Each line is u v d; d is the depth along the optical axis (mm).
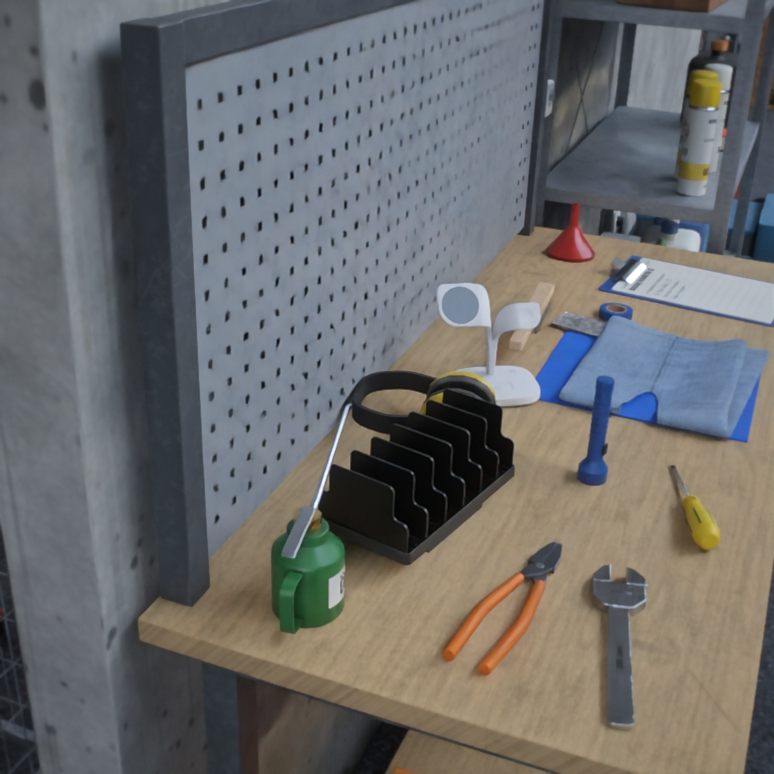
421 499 1253
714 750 983
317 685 1065
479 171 1895
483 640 1115
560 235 2185
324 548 1102
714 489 1398
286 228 1213
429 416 1360
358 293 1462
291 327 1279
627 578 1196
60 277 936
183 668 1299
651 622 1149
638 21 2181
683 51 4750
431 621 1140
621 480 1411
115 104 951
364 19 1299
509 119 2015
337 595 1123
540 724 1008
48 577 1108
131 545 1128
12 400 1021
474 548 1263
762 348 1811
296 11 1113
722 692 1054
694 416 1530
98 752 1201
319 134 1245
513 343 1701
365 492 1188
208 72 991
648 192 2388
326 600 1113
